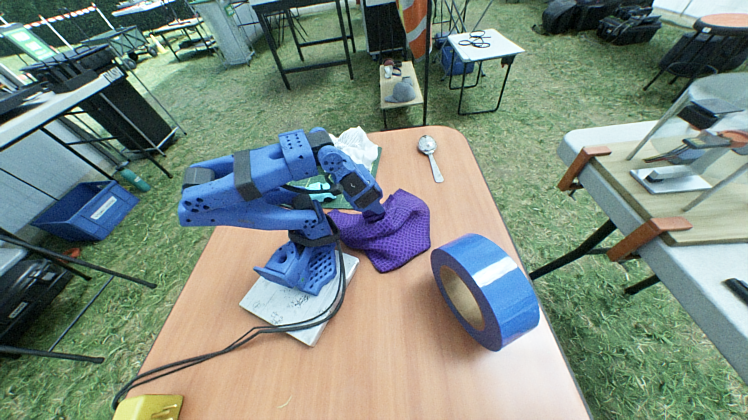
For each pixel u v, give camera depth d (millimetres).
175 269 1372
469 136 1810
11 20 7452
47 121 1270
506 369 284
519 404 263
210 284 415
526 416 256
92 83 1433
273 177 235
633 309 942
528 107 1934
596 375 830
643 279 1007
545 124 1780
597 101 1866
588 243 661
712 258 333
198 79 3608
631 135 514
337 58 3369
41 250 1019
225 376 320
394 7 2648
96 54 1756
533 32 2991
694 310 322
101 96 1823
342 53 3487
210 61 4247
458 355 300
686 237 342
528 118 1858
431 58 2931
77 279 1422
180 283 1306
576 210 1267
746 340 276
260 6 2262
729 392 758
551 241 1173
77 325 1225
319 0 2249
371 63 3050
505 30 3223
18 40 4364
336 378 301
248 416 288
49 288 1202
